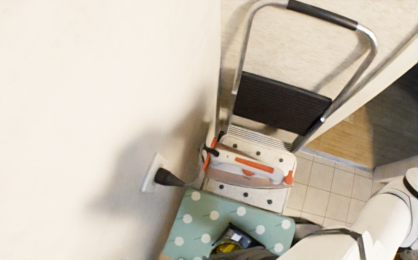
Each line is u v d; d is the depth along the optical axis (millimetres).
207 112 790
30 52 102
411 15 280
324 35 453
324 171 1393
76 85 154
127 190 311
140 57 239
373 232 155
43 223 145
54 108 138
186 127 557
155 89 308
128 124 262
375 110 1533
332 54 498
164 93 346
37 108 122
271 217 536
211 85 708
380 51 406
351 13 360
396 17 306
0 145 97
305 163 1429
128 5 180
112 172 253
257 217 539
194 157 812
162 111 363
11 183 109
